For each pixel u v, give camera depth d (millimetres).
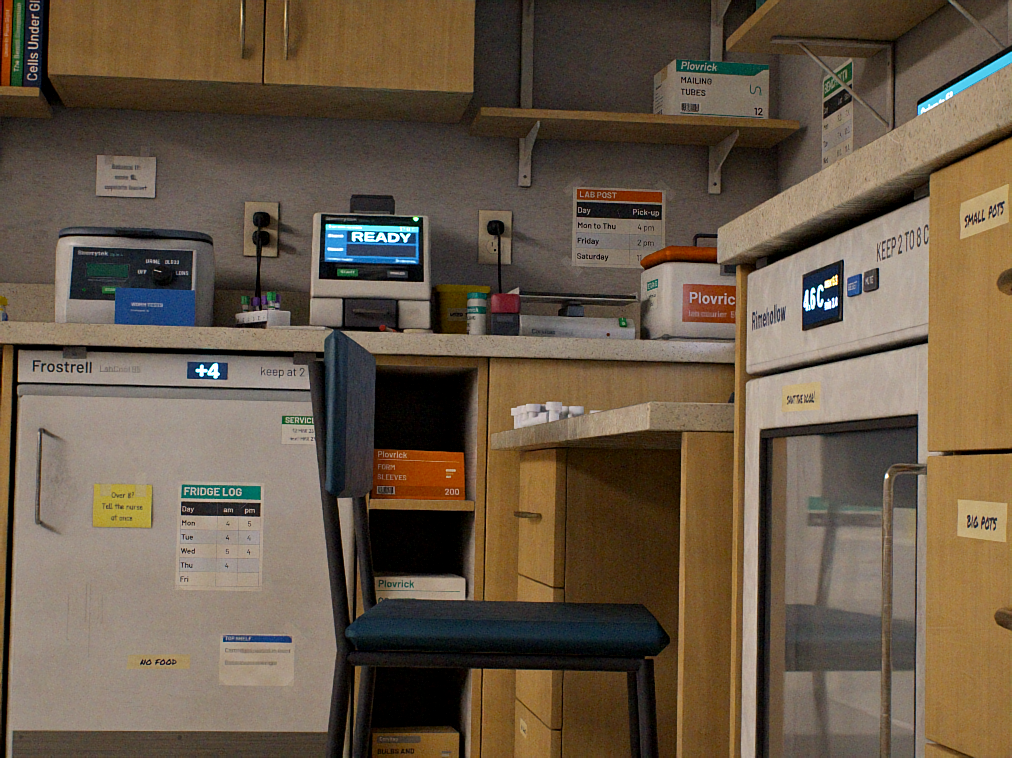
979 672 1246
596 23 4202
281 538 3459
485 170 4157
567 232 4171
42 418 3420
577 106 4188
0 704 3388
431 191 4140
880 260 1514
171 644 3427
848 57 3720
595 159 4187
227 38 3775
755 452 1896
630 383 3549
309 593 3460
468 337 3485
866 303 1547
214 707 3430
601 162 4188
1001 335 1223
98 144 4061
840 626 1624
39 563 3406
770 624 1853
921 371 1411
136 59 3752
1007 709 1197
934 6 3182
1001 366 1222
